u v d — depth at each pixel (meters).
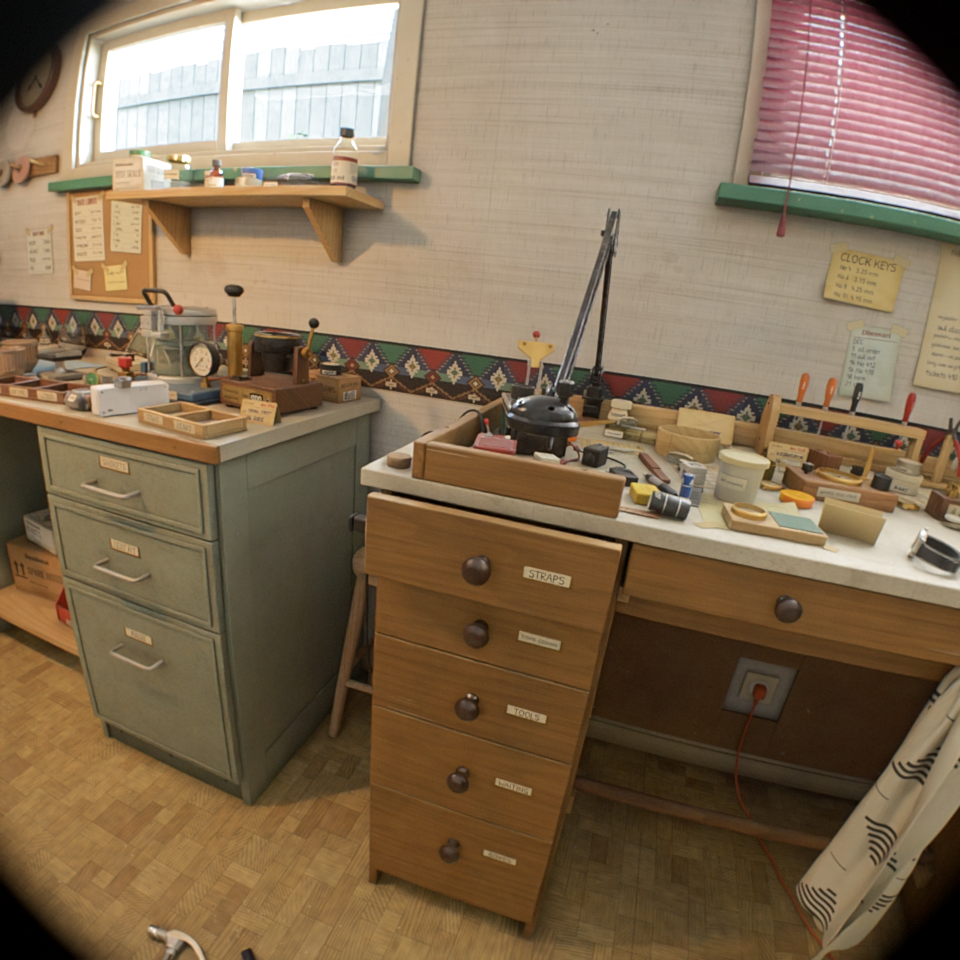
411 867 0.969
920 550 0.605
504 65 1.096
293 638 1.258
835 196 0.953
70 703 1.380
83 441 0.970
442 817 0.900
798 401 1.045
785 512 0.747
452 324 1.302
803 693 1.296
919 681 1.199
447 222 1.234
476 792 0.859
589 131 1.092
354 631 1.337
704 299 1.127
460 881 0.942
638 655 1.397
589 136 1.095
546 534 0.647
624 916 1.031
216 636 1.009
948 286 0.973
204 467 0.894
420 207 1.241
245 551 1.021
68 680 1.461
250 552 1.042
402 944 0.939
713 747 1.425
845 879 0.709
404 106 1.170
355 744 1.413
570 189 1.138
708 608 0.658
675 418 1.188
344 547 1.420
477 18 1.078
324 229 1.236
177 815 1.128
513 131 1.134
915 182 0.903
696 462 0.850
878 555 0.628
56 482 1.030
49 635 1.418
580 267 1.181
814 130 0.933
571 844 1.192
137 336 1.461
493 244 1.220
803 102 0.927
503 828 0.868
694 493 0.740
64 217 1.554
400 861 0.973
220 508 0.935
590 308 0.786
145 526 0.981
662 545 0.643
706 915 1.036
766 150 0.969
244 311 1.459
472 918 1.005
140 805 1.132
